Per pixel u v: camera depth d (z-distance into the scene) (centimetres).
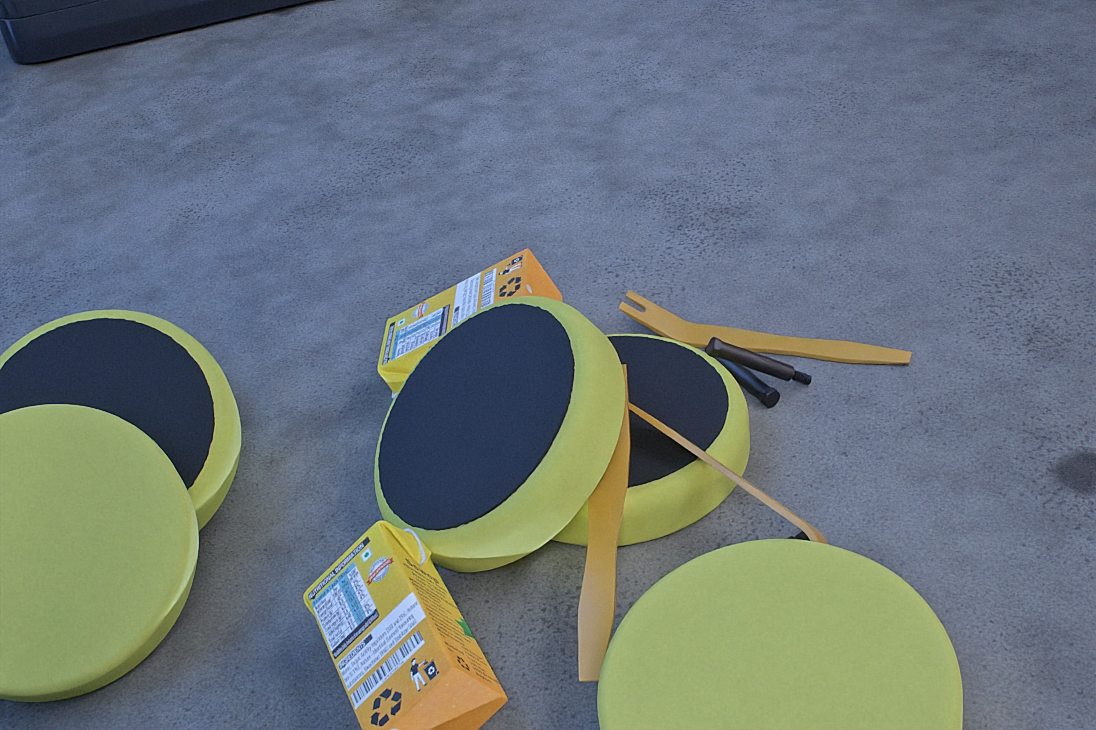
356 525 70.0
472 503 62.0
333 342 84.4
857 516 65.0
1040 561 60.9
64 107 123.0
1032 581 60.0
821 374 74.4
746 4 118.4
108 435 65.5
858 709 50.8
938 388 71.9
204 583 68.1
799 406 72.4
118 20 131.5
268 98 117.4
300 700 60.9
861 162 92.7
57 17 130.1
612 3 123.2
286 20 132.6
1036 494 64.4
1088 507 63.1
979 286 78.8
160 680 63.1
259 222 98.9
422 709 53.9
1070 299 76.5
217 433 69.7
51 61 133.5
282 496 72.8
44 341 71.0
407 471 66.4
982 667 56.6
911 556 62.4
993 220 84.3
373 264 91.4
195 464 68.7
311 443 76.3
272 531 70.6
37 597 62.0
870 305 79.0
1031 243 81.6
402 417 69.0
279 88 118.8
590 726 57.2
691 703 52.7
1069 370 71.4
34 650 61.0
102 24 131.4
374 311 86.6
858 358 74.5
